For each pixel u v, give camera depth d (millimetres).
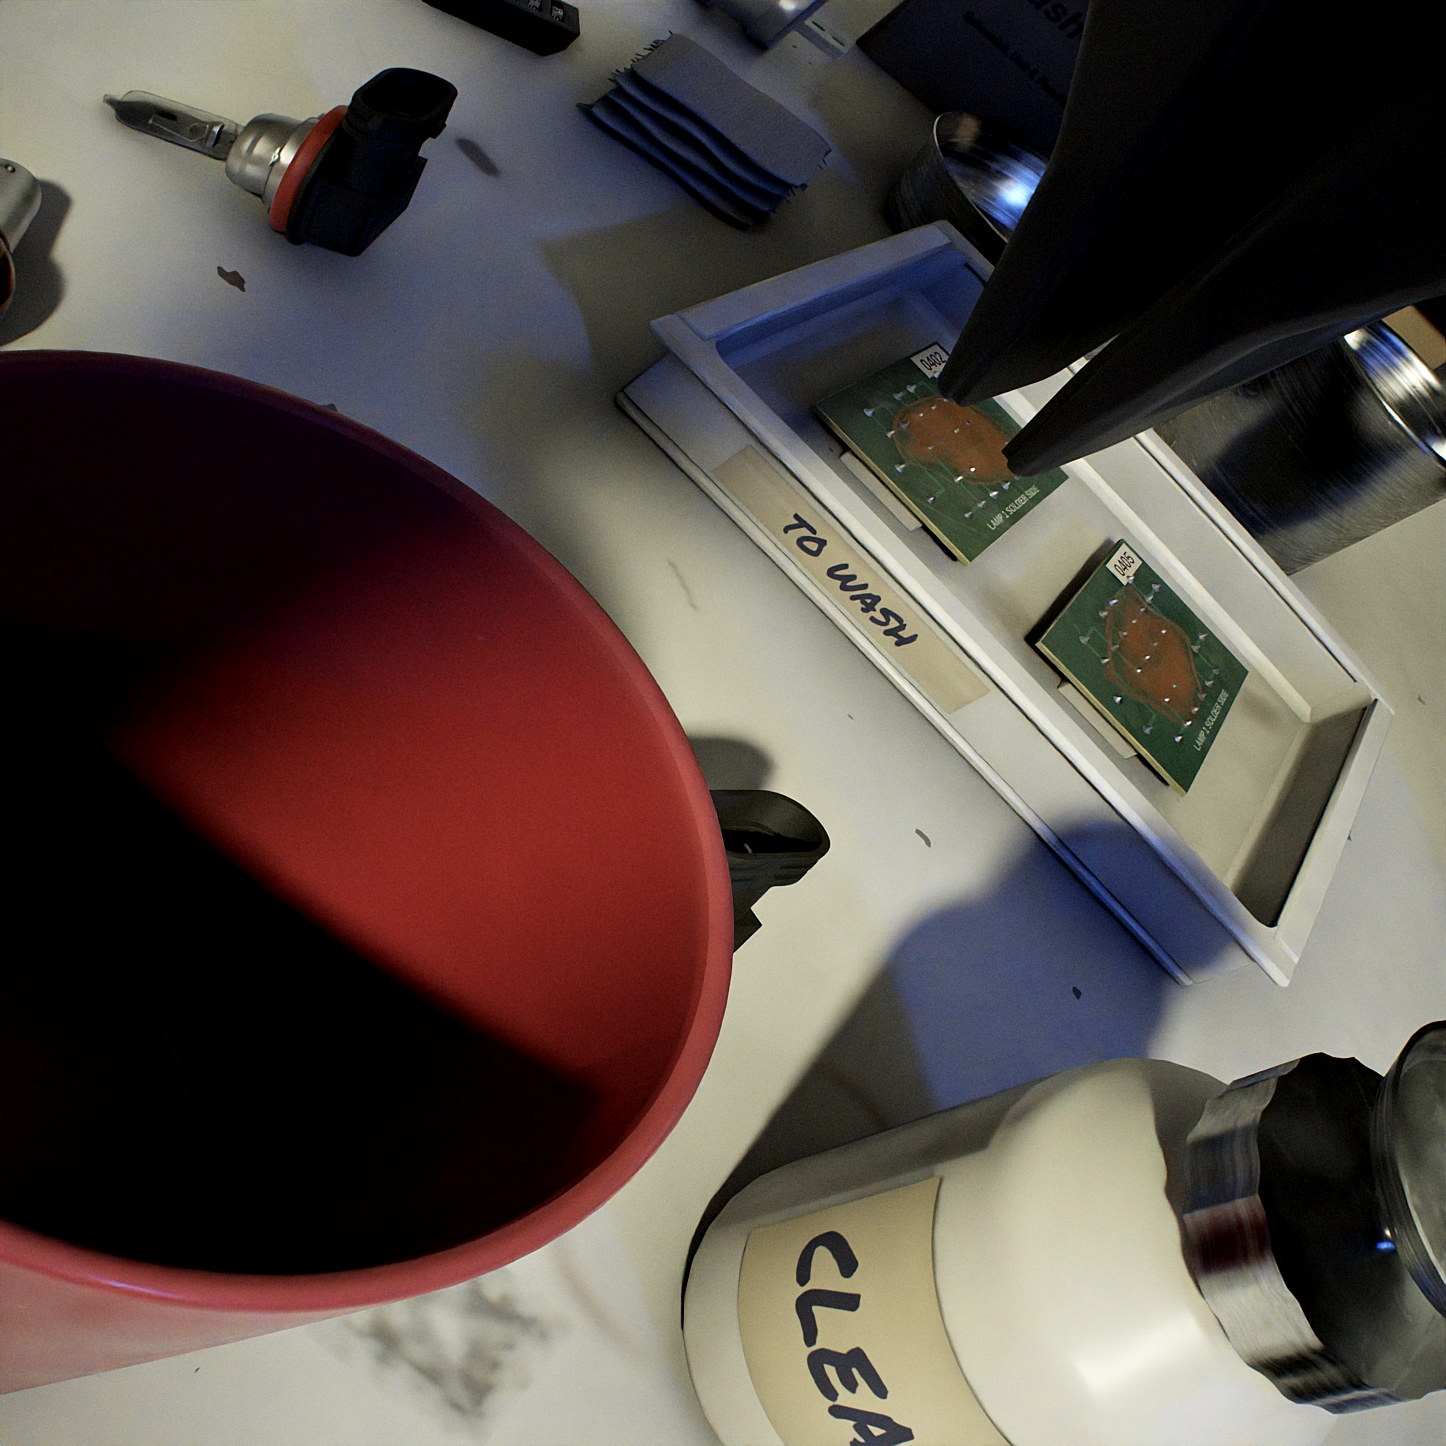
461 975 152
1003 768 330
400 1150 145
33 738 168
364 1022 163
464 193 332
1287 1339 164
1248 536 428
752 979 265
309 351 278
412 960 158
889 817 309
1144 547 432
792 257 406
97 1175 177
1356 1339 166
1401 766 478
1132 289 126
